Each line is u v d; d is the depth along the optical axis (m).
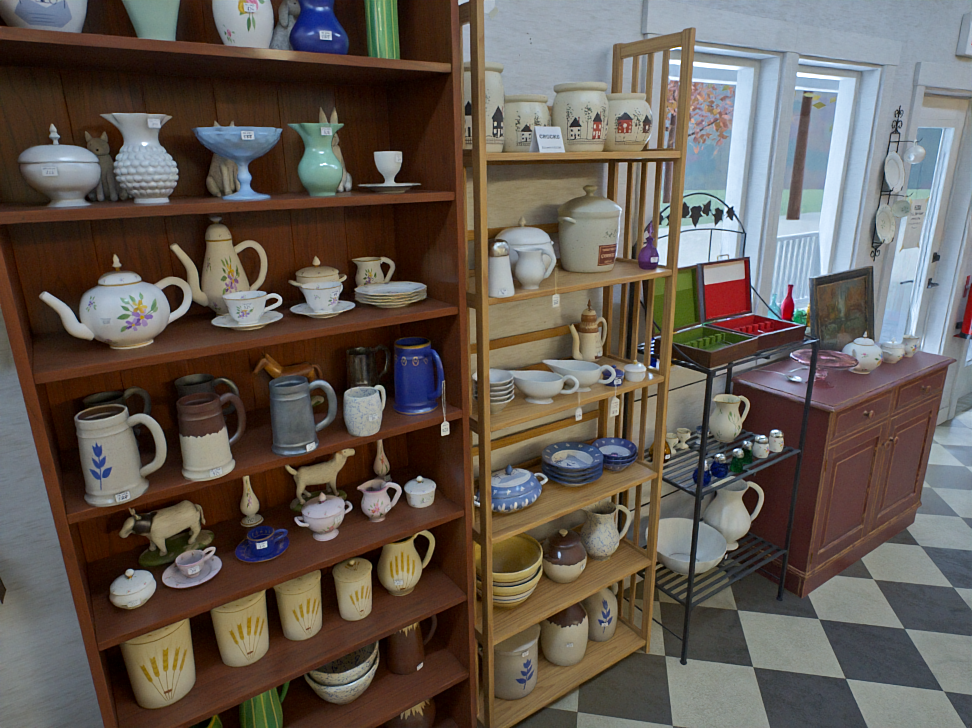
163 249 1.389
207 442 1.220
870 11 2.730
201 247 1.431
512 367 2.074
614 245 1.880
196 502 1.562
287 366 1.561
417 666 1.795
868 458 2.667
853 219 3.093
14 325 1.011
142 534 1.423
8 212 0.978
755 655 2.336
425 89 1.432
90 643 1.192
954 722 2.054
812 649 2.361
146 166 1.124
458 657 1.840
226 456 1.259
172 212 1.103
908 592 2.660
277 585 1.534
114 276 1.155
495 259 1.556
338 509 1.505
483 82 1.410
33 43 0.959
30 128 1.214
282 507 1.670
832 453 2.464
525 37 1.810
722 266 2.388
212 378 1.465
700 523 2.541
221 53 1.088
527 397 1.843
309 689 1.750
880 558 2.885
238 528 1.578
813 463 2.474
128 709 1.379
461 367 1.525
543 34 1.841
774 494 2.642
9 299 0.999
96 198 1.247
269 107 1.442
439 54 1.360
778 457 2.596
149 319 1.165
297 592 1.514
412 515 1.622
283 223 1.520
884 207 3.180
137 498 1.178
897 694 2.162
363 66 1.230
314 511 1.490
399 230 1.664
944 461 3.782
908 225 3.654
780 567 2.687
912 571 2.793
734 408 2.450
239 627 1.449
